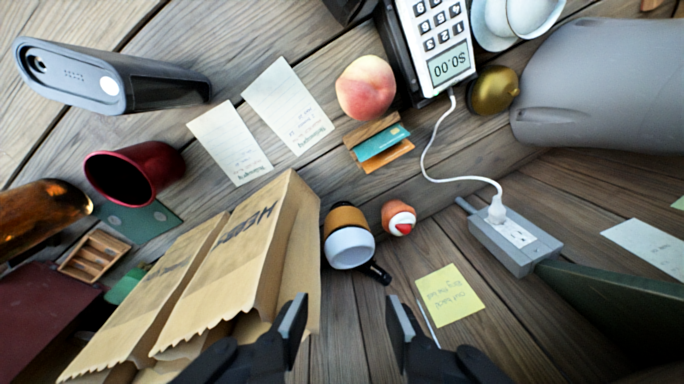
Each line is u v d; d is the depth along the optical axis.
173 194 0.298
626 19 0.199
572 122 0.242
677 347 0.107
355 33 0.224
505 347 0.204
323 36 0.221
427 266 0.341
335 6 0.171
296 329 0.085
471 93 0.275
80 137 0.227
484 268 0.286
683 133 0.157
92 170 0.191
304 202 0.288
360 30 0.223
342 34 0.232
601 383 0.147
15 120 0.199
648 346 0.127
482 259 0.298
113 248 0.314
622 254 0.205
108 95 0.118
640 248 0.198
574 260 0.229
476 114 0.296
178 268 0.236
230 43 0.208
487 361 0.059
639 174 0.255
